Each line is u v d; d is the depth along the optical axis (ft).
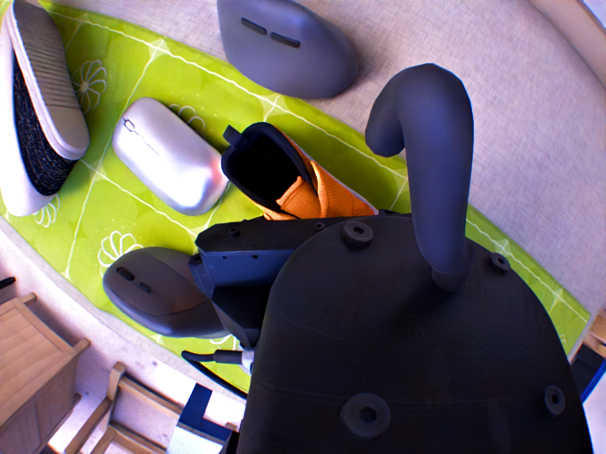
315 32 0.553
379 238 0.193
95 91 0.735
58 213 0.786
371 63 0.749
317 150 0.778
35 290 3.555
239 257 0.462
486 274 0.185
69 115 0.653
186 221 0.795
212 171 0.718
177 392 3.799
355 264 0.170
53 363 2.776
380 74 0.753
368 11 0.724
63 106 0.637
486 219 0.813
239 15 0.561
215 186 0.732
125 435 3.719
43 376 2.476
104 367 3.746
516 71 0.748
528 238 0.828
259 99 0.756
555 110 0.766
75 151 0.651
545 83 0.752
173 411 3.614
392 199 0.799
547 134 0.778
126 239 0.803
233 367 0.867
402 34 0.735
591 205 0.817
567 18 0.619
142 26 0.713
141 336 0.853
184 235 0.798
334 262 0.168
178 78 0.741
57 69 0.635
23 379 2.190
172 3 0.705
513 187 0.803
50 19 0.653
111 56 0.720
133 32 0.711
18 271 3.507
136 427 3.939
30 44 0.511
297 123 0.767
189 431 1.377
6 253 3.459
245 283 0.497
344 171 0.786
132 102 0.746
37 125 0.567
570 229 0.828
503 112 0.769
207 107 0.755
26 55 0.497
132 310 0.597
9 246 3.442
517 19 0.717
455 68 0.750
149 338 0.852
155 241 0.805
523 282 0.185
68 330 3.654
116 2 0.692
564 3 0.569
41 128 0.569
